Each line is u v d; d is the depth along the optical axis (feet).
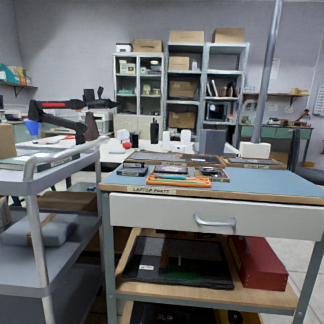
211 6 9.673
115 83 9.633
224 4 9.614
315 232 1.629
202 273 2.210
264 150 2.862
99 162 2.893
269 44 2.542
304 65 10.070
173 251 2.541
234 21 9.773
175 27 10.019
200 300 1.973
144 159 2.348
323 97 10.367
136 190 1.675
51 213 2.913
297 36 9.756
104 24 10.206
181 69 9.495
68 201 4.050
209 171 1.966
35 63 10.956
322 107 10.498
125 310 2.809
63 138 4.934
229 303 1.958
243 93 9.961
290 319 3.245
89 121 4.760
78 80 11.037
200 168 2.061
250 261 2.156
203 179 1.817
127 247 2.651
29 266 2.139
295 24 9.629
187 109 11.017
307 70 10.120
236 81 10.411
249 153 2.888
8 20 10.006
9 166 2.038
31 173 1.544
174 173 1.901
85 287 3.103
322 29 9.607
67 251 2.388
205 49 8.870
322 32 9.640
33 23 10.426
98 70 10.824
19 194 1.563
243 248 2.363
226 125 11.128
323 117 10.663
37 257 1.728
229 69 10.359
